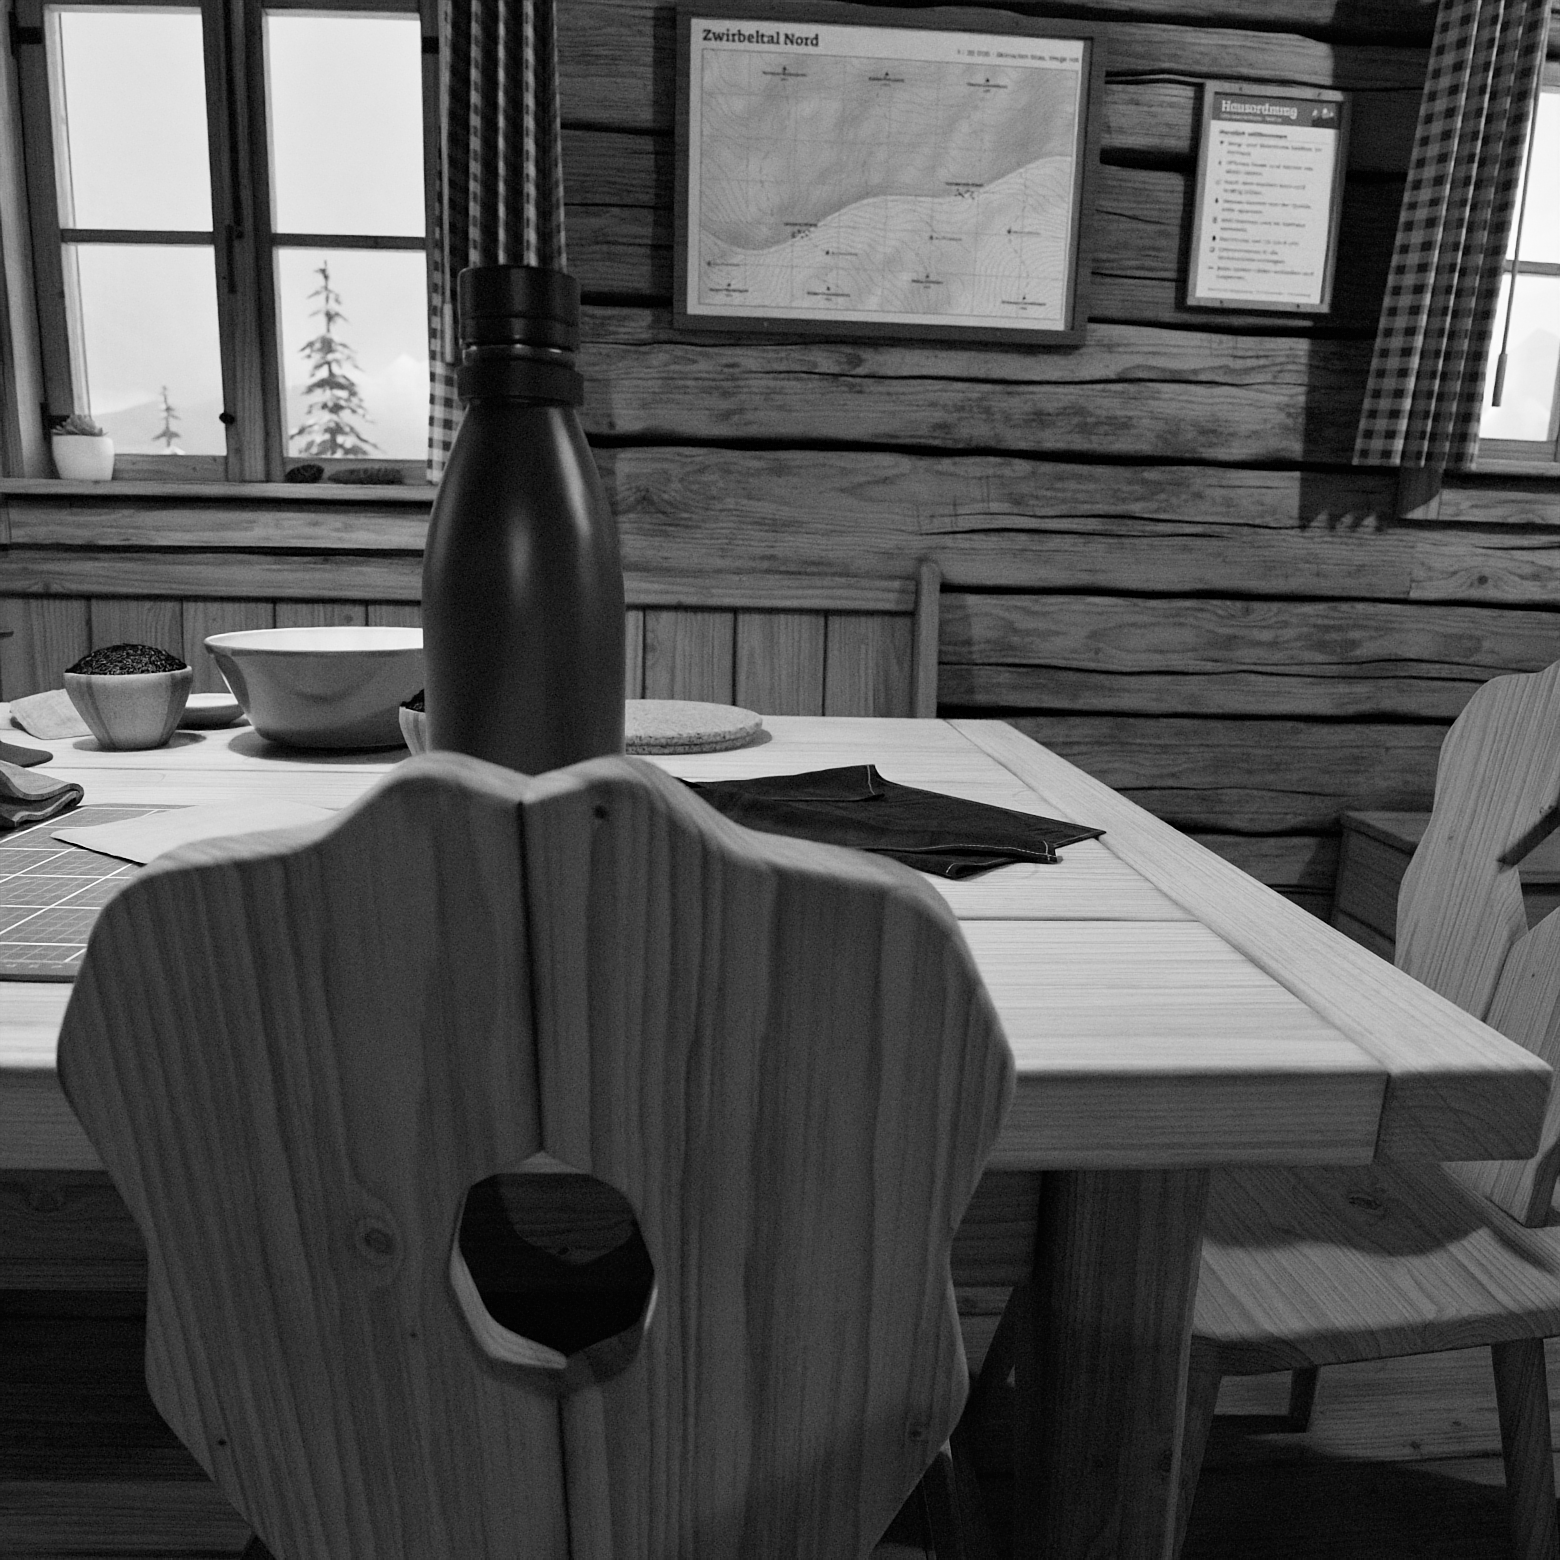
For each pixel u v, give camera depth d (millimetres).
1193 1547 1048
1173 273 1698
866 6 1572
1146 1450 524
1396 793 1906
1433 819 982
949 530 1766
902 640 1756
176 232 1671
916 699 1726
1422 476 1767
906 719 1223
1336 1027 448
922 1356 374
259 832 317
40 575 1651
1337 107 1645
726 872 304
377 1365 371
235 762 898
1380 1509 1092
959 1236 525
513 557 396
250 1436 383
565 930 310
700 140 1611
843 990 319
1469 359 1650
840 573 1773
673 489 1728
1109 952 523
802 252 1653
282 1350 368
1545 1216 817
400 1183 342
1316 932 558
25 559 1700
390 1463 389
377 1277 356
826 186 1634
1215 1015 453
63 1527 901
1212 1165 413
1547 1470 798
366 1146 336
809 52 1593
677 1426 384
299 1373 372
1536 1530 801
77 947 481
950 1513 563
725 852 303
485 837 299
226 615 1694
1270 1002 468
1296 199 1672
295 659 868
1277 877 1931
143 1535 898
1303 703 1865
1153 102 1638
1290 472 1777
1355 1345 713
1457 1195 859
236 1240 349
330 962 312
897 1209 350
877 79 1605
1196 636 1829
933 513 1763
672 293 1670
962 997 321
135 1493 938
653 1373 375
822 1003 321
